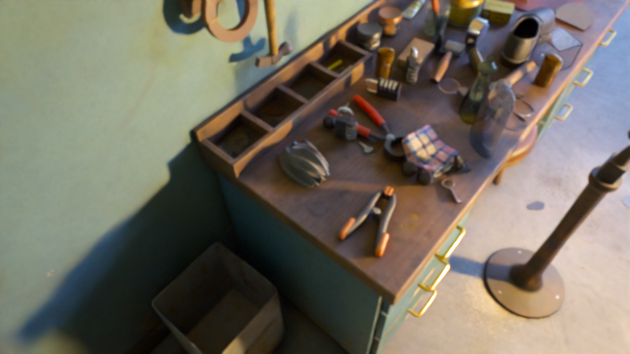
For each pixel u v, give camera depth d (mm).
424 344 1369
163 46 837
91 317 1077
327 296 1140
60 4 659
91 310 1064
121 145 880
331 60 1272
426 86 1190
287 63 1149
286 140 1080
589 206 1104
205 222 1245
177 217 1136
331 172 1013
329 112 1114
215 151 1004
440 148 1037
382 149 1053
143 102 868
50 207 827
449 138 1069
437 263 1241
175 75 895
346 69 1228
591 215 1643
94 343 1138
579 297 1448
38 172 771
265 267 1368
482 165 1013
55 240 875
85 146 818
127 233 1023
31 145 737
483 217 1651
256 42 1029
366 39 1244
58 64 702
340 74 1216
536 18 1230
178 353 1374
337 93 1168
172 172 1035
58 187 818
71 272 951
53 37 676
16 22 627
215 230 1307
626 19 2419
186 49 883
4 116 679
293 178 994
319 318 1308
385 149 1031
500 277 1475
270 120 1125
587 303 1435
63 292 963
